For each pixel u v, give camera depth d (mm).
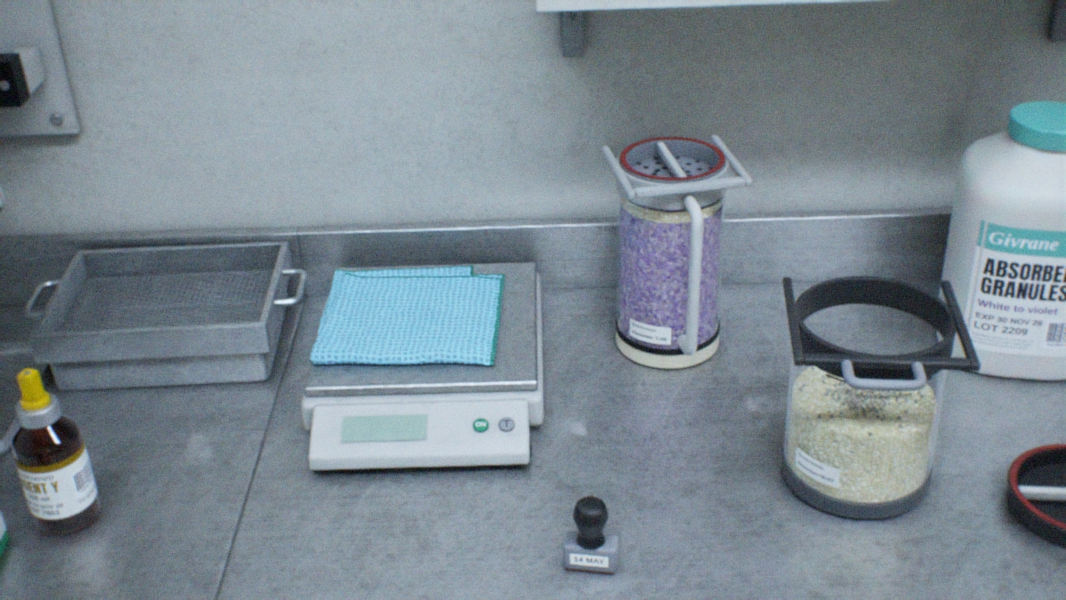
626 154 1345
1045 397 1334
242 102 1458
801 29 1416
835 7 1403
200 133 1477
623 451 1276
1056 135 1256
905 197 1524
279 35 1417
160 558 1160
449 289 1427
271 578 1132
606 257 1540
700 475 1239
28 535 1194
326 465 1245
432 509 1208
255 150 1489
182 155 1492
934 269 1551
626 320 1408
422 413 1269
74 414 1363
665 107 1463
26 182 1509
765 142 1487
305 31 1415
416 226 1526
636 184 1300
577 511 1094
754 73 1443
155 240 1525
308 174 1505
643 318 1382
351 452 1243
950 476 1226
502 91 1452
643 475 1242
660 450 1276
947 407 1324
